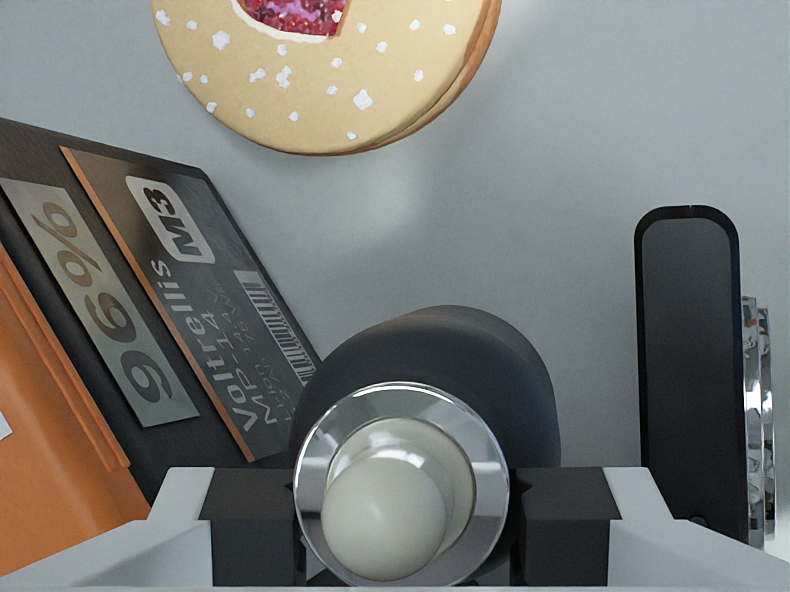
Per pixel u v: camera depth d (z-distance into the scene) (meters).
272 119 0.265
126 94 0.288
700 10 0.261
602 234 0.265
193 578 0.133
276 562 0.135
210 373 0.215
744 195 0.259
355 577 0.133
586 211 0.266
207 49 0.269
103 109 0.290
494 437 0.132
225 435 0.206
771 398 0.212
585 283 0.266
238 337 0.237
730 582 0.119
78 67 0.291
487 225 0.270
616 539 0.133
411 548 0.114
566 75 0.267
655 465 0.207
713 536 0.129
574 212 0.266
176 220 0.244
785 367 0.257
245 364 0.232
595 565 0.135
